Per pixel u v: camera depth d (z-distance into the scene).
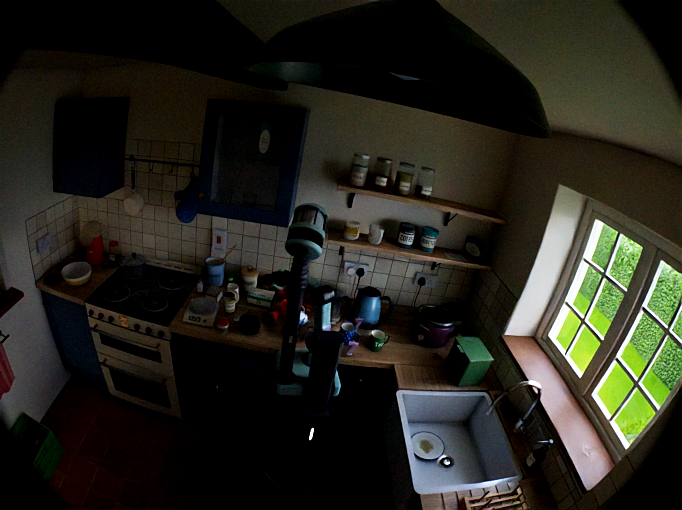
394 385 1.717
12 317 1.275
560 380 1.367
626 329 1.045
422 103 0.431
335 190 1.986
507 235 1.881
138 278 1.921
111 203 1.969
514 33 0.420
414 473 1.075
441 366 1.721
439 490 0.997
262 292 1.976
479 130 1.846
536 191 1.612
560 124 1.151
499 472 1.177
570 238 1.520
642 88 0.339
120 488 1.309
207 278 2.020
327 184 1.972
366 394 1.829
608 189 1.044
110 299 1.639
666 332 0.799
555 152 1.443
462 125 1.838
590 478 0.770
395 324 2.045
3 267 1.181
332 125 1.844
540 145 1.585
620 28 0.218
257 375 1.769
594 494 0.678
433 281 2.172
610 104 0.535
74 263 1.724
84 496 1.118
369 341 1.771
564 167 1.365
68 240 1.889
